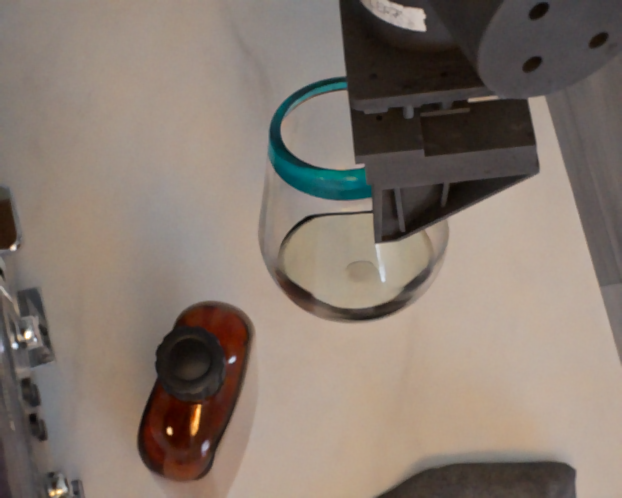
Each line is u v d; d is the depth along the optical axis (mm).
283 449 737
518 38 349
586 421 747
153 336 757
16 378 654
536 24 347
